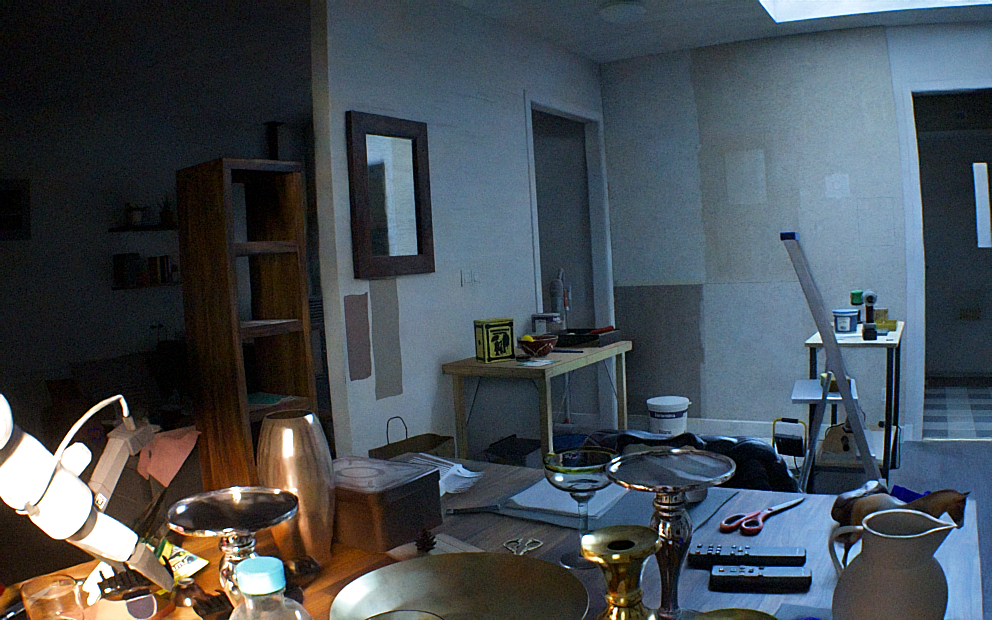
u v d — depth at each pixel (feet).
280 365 9.953
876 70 12.877
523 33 13.518
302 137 21.588
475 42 12.189
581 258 16.865
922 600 2.113
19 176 14.055
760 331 14.868
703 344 15.609
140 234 17.018
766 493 4.405
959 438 12.864
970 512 3.519
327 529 3.711
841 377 8.264
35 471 2.069
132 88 14.530
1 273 13.820
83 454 2.421
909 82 12.616
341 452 9.871
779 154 14.251
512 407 13.100
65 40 10.658
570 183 16.826
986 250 18.573
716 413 15.575
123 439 2.551
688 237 15.566
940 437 13.187
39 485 2.085
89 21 10.067
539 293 13.833
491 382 12.548
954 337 19.388
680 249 15.696
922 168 19.470
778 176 14.318
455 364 11.234
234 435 8.830
